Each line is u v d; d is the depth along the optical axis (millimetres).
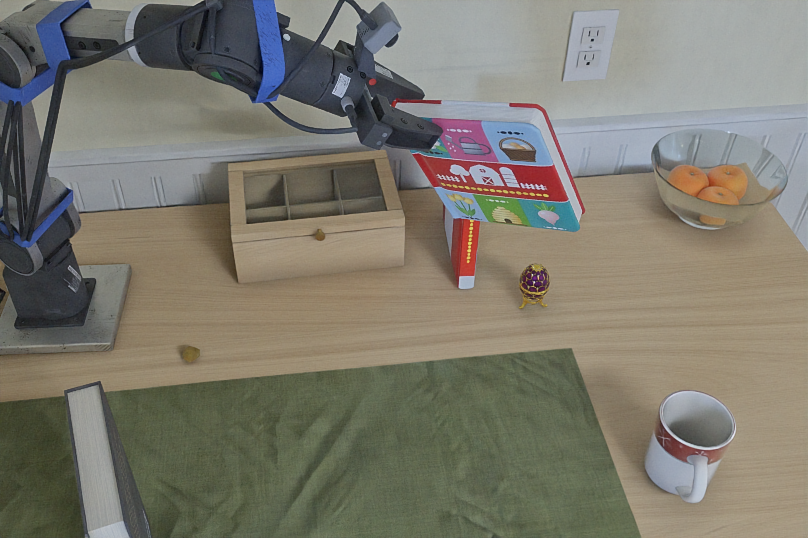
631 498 966
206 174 1347
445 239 1292
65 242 1084
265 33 755
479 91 1318
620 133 1396
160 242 1278
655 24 1281
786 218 1588
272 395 1066
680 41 1307
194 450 1003
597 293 1211
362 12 774
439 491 968
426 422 1039
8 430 1021
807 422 1048
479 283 1222
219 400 1058
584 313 1181
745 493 973
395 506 953
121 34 783
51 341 1108
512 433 1028
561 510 952
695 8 1272
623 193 1383
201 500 955
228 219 1320
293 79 780
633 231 1313
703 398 959
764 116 1407
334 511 947
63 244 1081
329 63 792
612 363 1114
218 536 923
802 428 1041
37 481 969
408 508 951
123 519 673
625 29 1280
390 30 783
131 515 732
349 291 1206
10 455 995
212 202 1385
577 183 1401
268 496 960
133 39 739
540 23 1254
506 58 1285
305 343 1132
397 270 1240
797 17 1306
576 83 1332
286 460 995
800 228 1611
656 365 1113
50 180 1058
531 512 950
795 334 1157
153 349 1121
